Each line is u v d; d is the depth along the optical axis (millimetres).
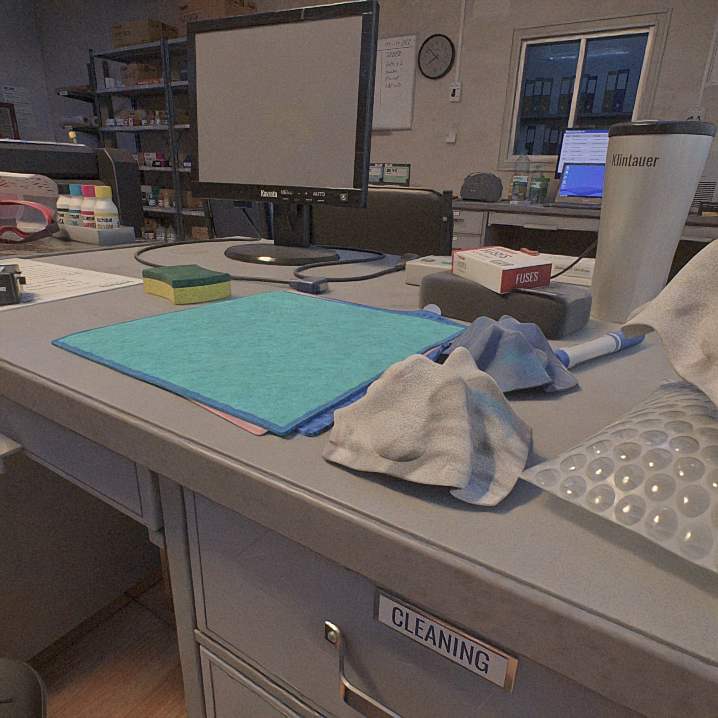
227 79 815
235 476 258
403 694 272
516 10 3271
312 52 741
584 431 303
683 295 239
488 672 233
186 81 4332
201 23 810
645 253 506
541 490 244
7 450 449
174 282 544
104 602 1015
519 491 242
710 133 465
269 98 789
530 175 3496
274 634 324
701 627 171
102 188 941
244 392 326
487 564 196
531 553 202
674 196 482
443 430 236
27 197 1205
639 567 197
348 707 302
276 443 278
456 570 198
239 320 482
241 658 360
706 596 184
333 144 759
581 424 311
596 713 210
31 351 403
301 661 316
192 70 837
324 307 538
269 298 569
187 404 321
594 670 177
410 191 1200
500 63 3406
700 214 2496
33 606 889
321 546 237
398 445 241
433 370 252
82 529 938
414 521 219
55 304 541
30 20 5891
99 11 5325
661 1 2873
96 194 947
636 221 497
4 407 459
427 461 233
